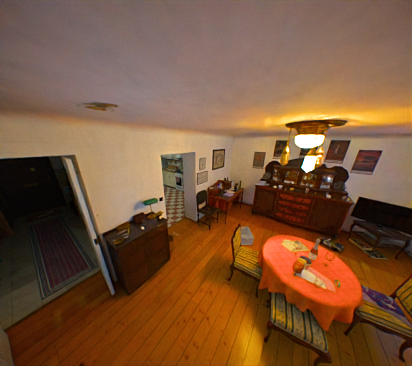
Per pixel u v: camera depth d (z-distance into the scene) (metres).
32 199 4.040
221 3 0.208
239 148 4.590
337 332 1.656
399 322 1.402
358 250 2.942
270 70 0.399
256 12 0.222
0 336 1.423
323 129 1.335
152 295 2.012
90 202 1.683
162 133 2.317
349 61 0.348
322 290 1.405
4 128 1.097
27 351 1.461
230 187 4.526
